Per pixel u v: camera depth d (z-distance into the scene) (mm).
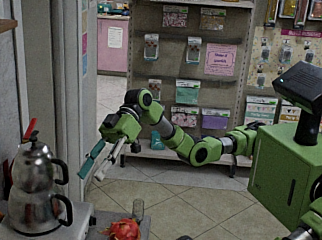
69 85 2550
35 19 2352
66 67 2505
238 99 3424
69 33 2420
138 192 3133
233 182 3360
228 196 3158
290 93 1201
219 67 3330
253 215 2944
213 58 3305
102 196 3052
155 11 3199
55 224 1185
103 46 5781
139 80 3433
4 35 1443
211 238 2674
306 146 1266
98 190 3124
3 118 1495
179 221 2824
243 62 3297
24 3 2318
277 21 3149
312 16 3019
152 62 3362
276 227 2828
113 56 5826
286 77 1256
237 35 3217
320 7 2984
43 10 2332
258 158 1408
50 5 2373
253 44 3233
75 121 2645
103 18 5626
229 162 3351
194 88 3278
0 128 1476
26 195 1133
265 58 3156
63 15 2381
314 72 1207
